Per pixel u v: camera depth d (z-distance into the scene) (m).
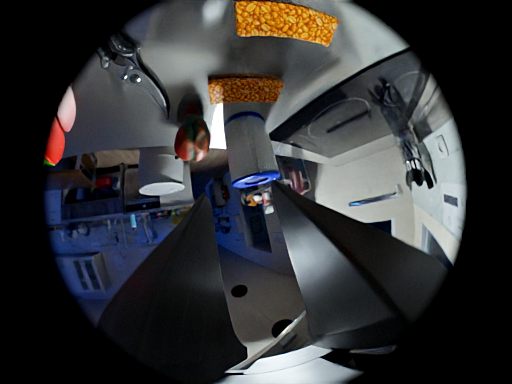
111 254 1.140
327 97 0.182
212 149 1.879
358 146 0.518
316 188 1.364
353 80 0.126
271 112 0.229
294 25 0.051
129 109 0.105
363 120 0.262
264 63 0.113
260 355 0.316
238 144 0.213
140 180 0.776
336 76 0.129
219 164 2.603
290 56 0.102
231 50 0.087
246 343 0.635
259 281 1.846
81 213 0.635
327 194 1.255
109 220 1.249
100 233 1.085
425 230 0.312
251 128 0.214
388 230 1.737
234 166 0.221
